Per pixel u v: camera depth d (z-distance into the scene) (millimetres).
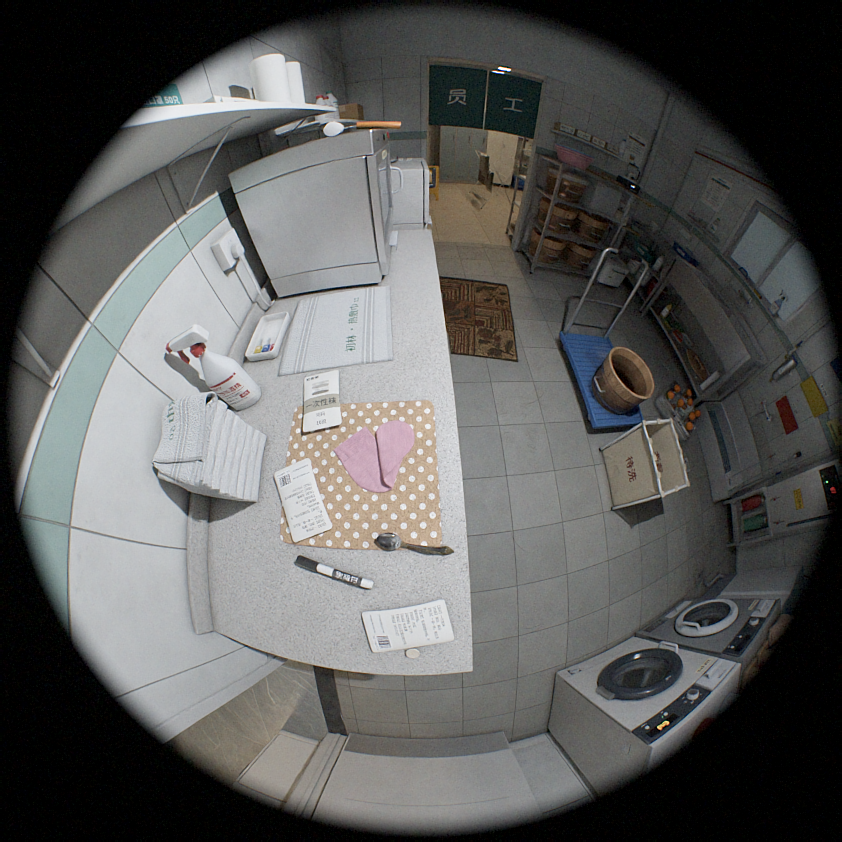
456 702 744
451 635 337
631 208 1479
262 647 299
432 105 947
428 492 459
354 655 318
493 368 1622
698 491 1187
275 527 422
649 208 1402
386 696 763
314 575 386
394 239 748
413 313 663
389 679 822
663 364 1723
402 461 485
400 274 750
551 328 1811
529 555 1128
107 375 173
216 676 215
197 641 233
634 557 1058
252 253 575
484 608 1015
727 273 890
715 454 1168
